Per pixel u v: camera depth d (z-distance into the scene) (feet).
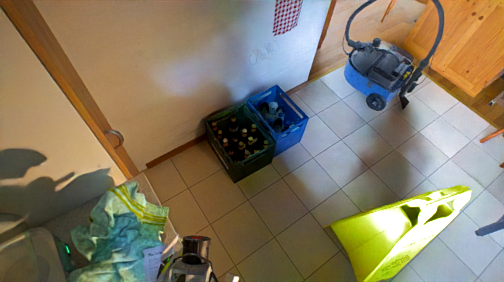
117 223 2.837
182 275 2.065
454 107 8.360
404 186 6.881
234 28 5.226
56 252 2.781
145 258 2.759
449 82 8.923
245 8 5.038
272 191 6.639
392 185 6.879
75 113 2.364
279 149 6.941
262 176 6.836
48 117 2.245
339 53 9.412
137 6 3.893
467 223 6.452
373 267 4.743
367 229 4.707
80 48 3.848
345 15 10.590
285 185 6.739
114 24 3.885
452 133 7.833
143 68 4.682
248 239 6.018
